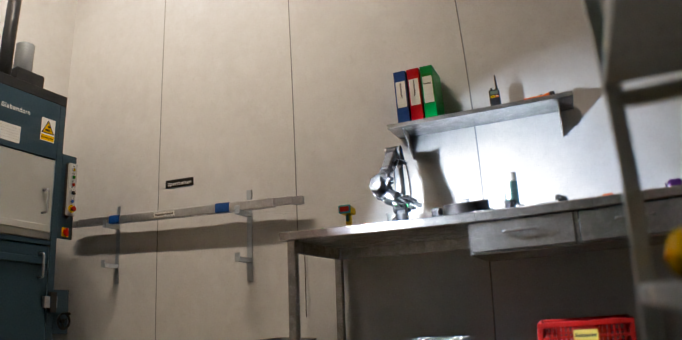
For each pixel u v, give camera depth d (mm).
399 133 3157
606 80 941
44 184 3913
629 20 723
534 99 2662
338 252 3208
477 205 2293
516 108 2748
